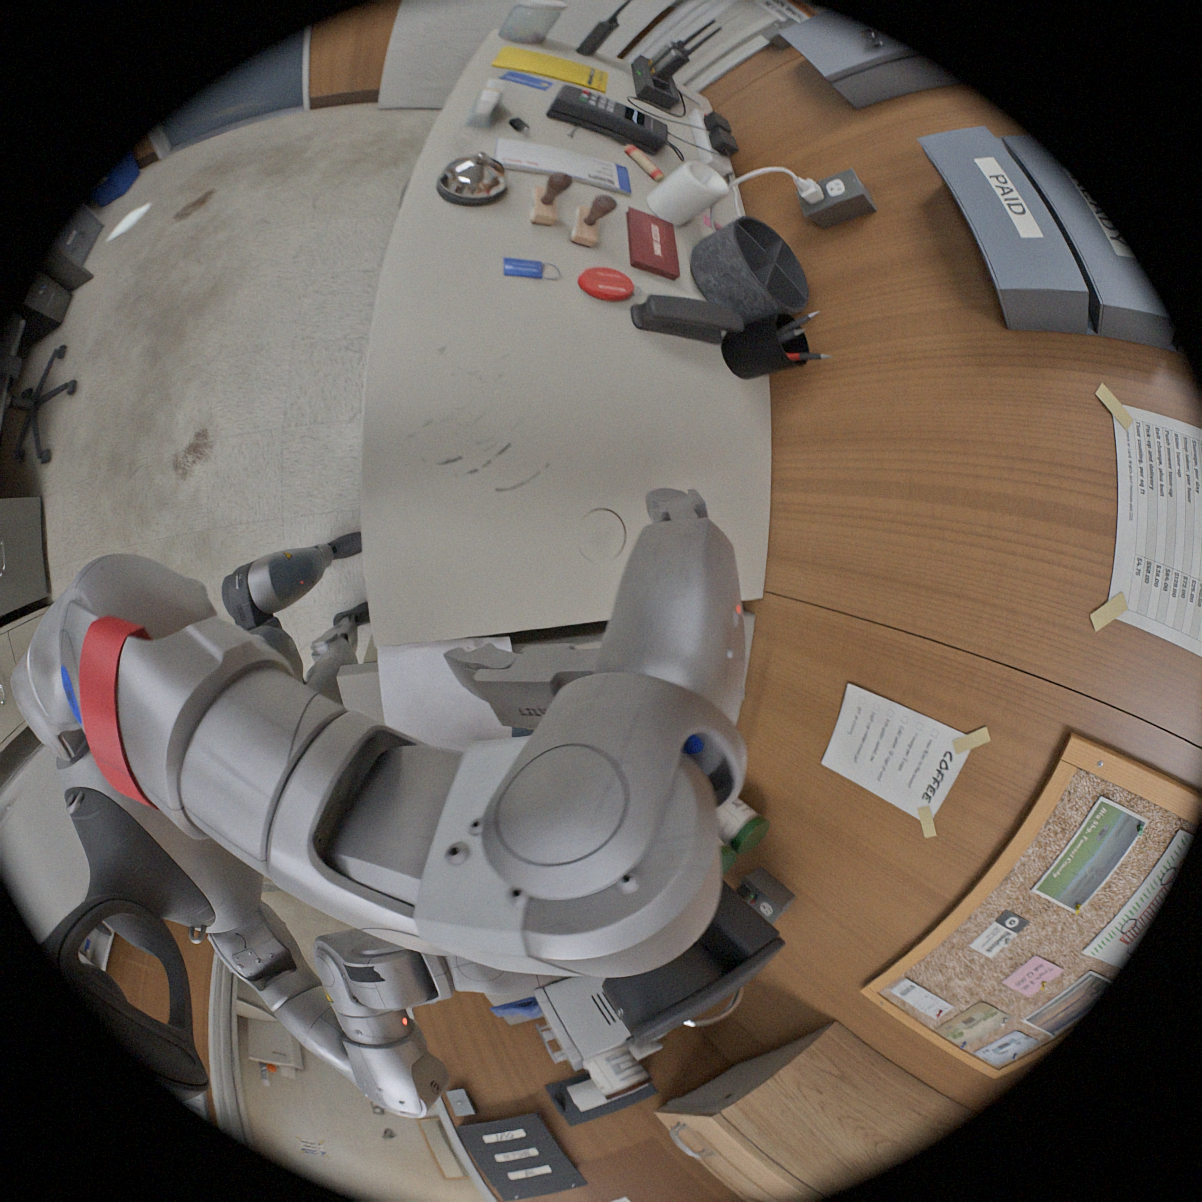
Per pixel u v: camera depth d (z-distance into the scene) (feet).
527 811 0.198
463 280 0.891
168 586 0.245
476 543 1.161
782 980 1.469
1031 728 0.607
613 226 1.020
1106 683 0.324
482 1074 1.540
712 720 0.261
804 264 1.120
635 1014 0.927
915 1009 0.519
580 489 1.272
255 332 2.215
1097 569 0.374
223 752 0.170
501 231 0.870
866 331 1.010
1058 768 0.442
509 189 0.803
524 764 0.242
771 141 0.773
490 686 0.446
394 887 0.176
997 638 0.776
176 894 0.281
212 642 0.202
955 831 0.819
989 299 0.449
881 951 0.928
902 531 1.121
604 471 1.295
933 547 1.005
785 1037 1.219
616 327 1.166
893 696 1.196
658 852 0.175
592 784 0.205
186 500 2.353
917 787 1.033
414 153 1.981
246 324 2.112
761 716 1.908
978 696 0.839
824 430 1.363
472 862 0.188
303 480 3.025
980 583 0.835
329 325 2.634
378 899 0.176
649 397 1.298
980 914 0.527
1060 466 0.453
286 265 2.050
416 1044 0.362
